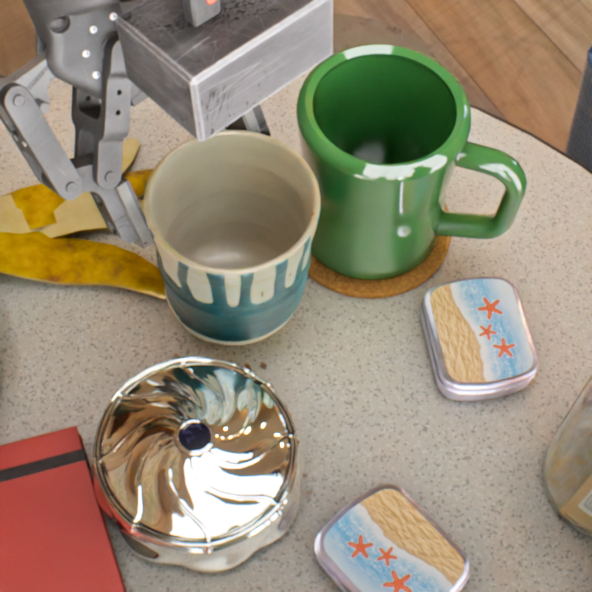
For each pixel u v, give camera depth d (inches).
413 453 18.36
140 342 19.70
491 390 18.78
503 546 17.11
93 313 20.08
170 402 16.69
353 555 16.28
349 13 68.39
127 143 22.83
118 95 16.45
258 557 16.83
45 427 18.29
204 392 16.90
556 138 61.74
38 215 21.07
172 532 15.40
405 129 21.00
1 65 63.72
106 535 16.44
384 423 18.77
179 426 16.13
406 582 15.97
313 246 20.66
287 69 14.19
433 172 17.98
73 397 18.77
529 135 23.87
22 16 66.85
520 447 18.49
